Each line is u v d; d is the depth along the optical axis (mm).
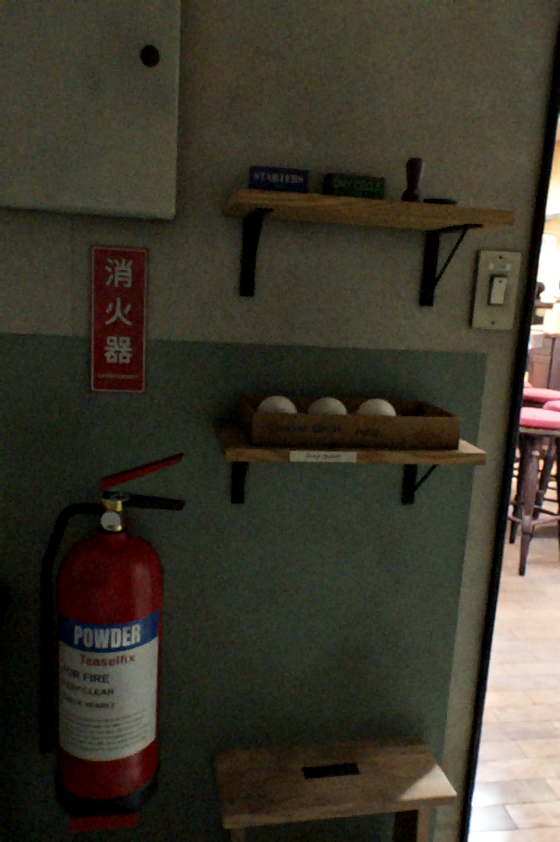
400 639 1185
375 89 1002
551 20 1023
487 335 1104
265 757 1124
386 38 991
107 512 929
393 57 997
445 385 1108
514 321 1106
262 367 1054
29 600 1067
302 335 1055
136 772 979
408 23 992
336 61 986
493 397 1126
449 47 1007
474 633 1208
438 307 1081
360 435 933
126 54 853
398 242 1051
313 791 1055
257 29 961
